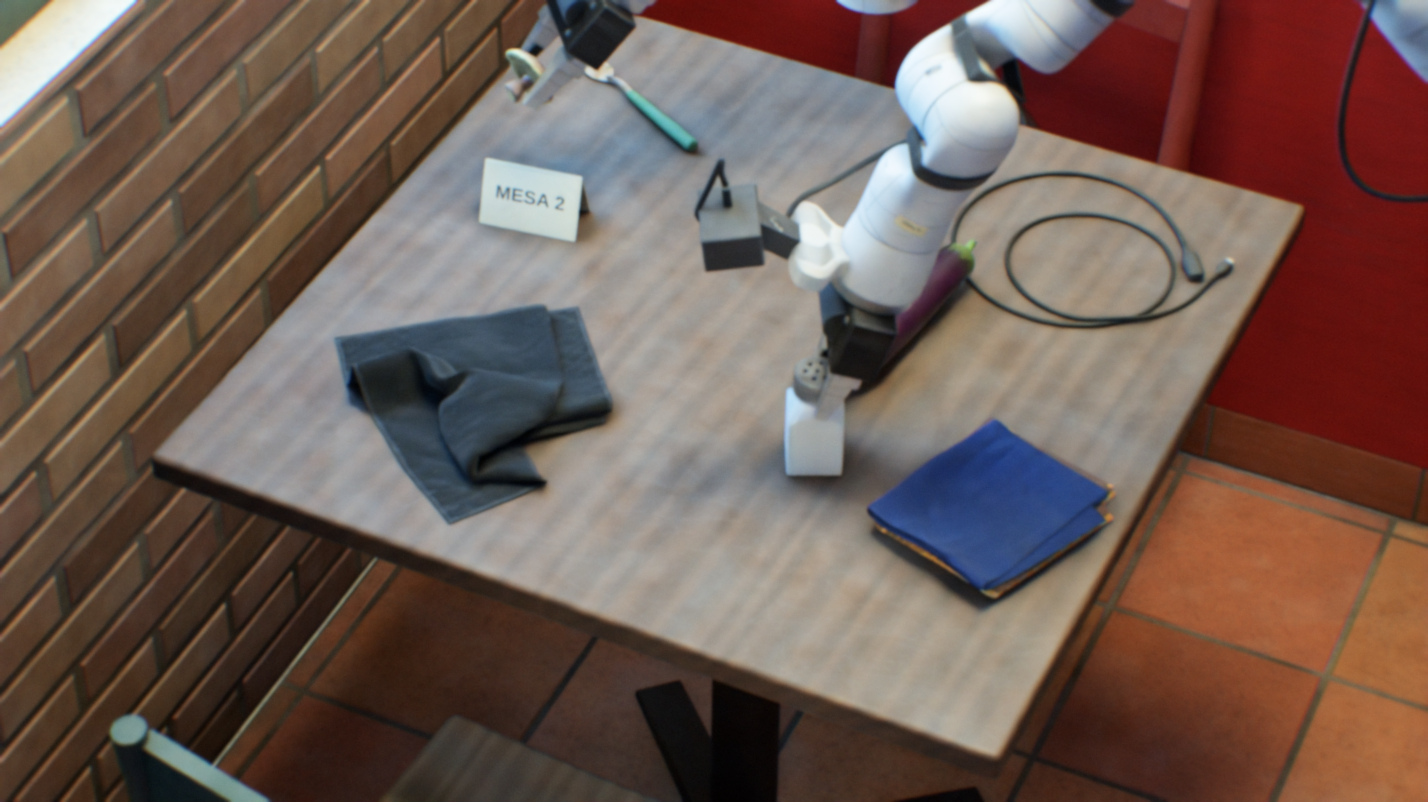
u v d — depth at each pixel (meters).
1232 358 3.522
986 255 2.723
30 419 2.703
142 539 2.967
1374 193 2.321
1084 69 3.362
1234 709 3.334
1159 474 2.519
